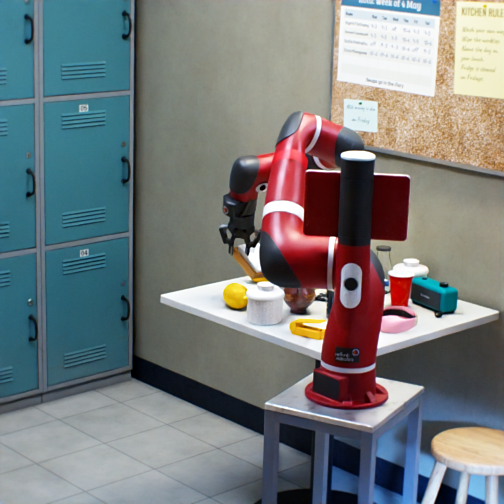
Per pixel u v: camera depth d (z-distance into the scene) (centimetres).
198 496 429.9
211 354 501.1
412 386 326.5
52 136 485.5
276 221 321.0
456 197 399.0
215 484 439.6
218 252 488.6
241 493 433.1
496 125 380.8
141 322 532.3
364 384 312.5
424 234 411.1
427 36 394.9
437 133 398.1
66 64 483.0
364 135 421.0
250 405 487.6
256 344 480.3
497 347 395.8
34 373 502.2
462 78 387.4
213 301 393.9
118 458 458.7
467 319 382.8
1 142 470.5
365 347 310.6
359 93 419.8
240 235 390.7
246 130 466.6
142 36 503.4
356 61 418.5
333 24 423.9
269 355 475.7
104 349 523.8
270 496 317.3
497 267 391.2
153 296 523.4
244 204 380.0
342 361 310.3
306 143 335.8
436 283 391.9
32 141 479.8
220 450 468.6
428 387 419.6
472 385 405.5
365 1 411.6
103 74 495.7
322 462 342.9
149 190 514.8
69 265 503.3
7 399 495.7
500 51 375.4
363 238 306.0
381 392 317.5
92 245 509.2
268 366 477.1
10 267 484.4
